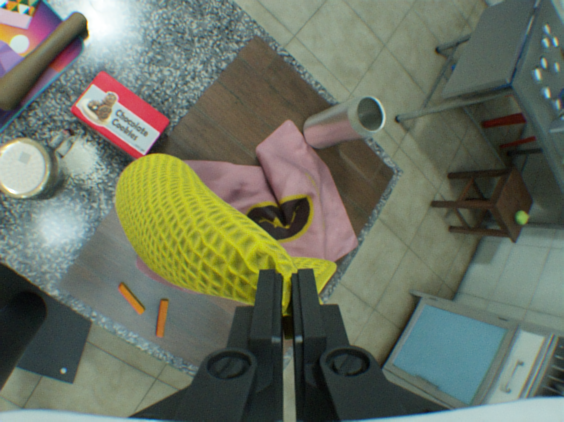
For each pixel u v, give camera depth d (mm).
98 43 499
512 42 1220
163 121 505
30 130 463
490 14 1489
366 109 567
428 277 1969
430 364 1491
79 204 500
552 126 1227
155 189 257
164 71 547
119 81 517
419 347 1600
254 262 132
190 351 578
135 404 1292
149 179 282
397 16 1826
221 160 593
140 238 252
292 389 1603
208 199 206
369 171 728
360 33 1713
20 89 422
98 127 465
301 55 1569
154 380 1326
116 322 525
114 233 522
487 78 1221
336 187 694
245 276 138
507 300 1773
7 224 453
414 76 1882
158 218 221
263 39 619
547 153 1331
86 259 504
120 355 1269
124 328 532
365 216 727
